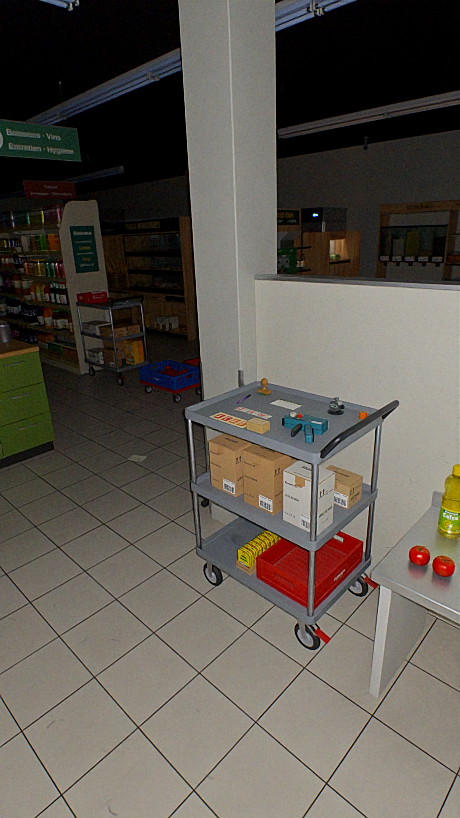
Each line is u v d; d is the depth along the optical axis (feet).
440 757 4.837
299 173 27.331
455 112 17.724
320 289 6.451
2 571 7.941
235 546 7.354
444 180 22.023
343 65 12.272
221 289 7.249
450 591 4.510
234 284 7.027
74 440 13.078
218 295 7.333
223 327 7.461
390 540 6.828
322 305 6.502
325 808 4.445
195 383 15.896
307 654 6.152
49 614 6.983
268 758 4.918
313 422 5.652
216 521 9.128
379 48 11.145
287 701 5.532
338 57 11.678
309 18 8.597
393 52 11.425
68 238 17.532
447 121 19.234
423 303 5.508
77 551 8.397
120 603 7.155
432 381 5.703
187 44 6.346
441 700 5.444
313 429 5.538
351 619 6.681
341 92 14.737
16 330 24.130
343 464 7.042
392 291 5.734
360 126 19.788
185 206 34.739
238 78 6.110
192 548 8.366
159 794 4.621
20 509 9.789
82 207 17.656
